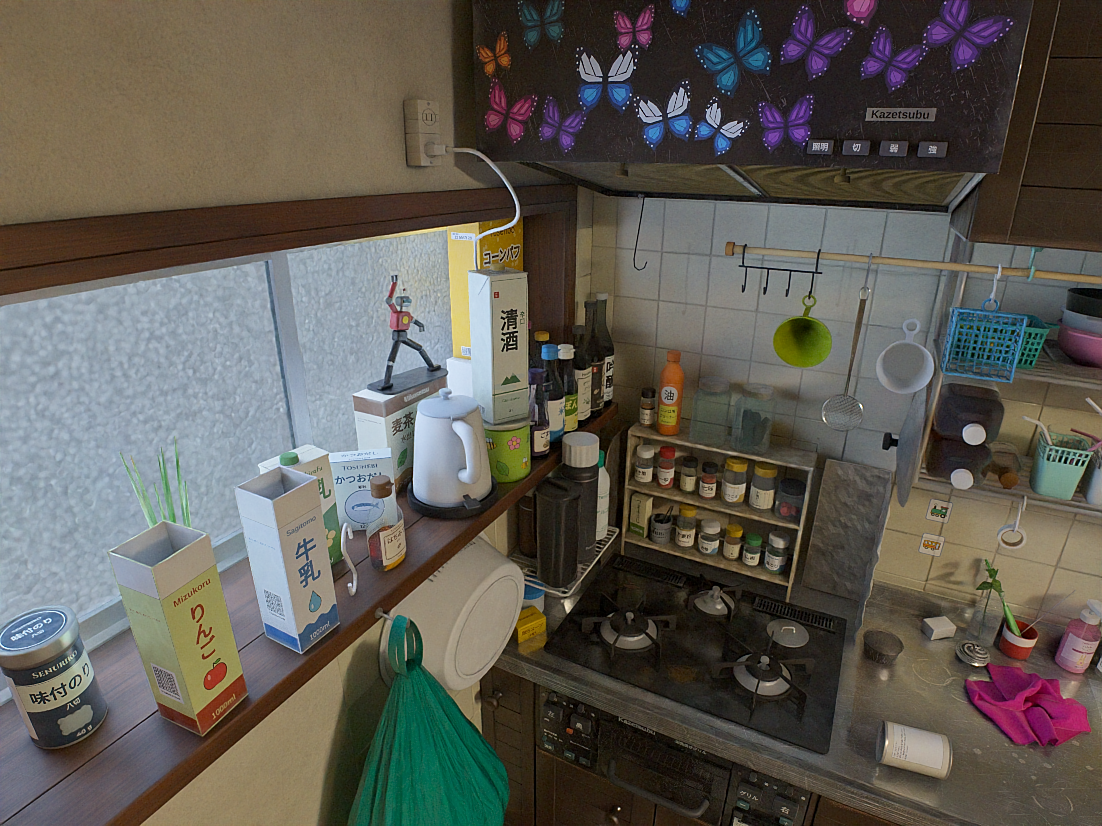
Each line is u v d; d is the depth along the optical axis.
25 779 0.628
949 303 1.264
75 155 0.550
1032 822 0.985
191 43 0.623
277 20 0.705
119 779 0.635
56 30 0.516
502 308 1.149
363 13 0.813
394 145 0.912
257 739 0.876
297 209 0.766
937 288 1.267
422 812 0.939
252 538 0.779
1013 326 1.048
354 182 0.858
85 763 0.653
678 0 0.785
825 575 1.549
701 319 1.521
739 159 0.816
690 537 1.621
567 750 1.394
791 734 1.158
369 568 0.996
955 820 0.990
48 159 0.532
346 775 1.075
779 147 0.789
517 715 1.444
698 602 1.512
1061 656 1.304
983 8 0.647
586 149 0.907
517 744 1.481
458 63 1.004
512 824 1.605
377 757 0.924
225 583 0.952
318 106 0.780
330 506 0.972
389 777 0.905
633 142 0.873
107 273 0.583
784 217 1.359
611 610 1.483
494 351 1.169
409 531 1.097
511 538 1.484
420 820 0.937
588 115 0.890
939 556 1.435
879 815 1.044
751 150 0.806
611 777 1.287
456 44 0.990
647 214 1.499
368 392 1.172
